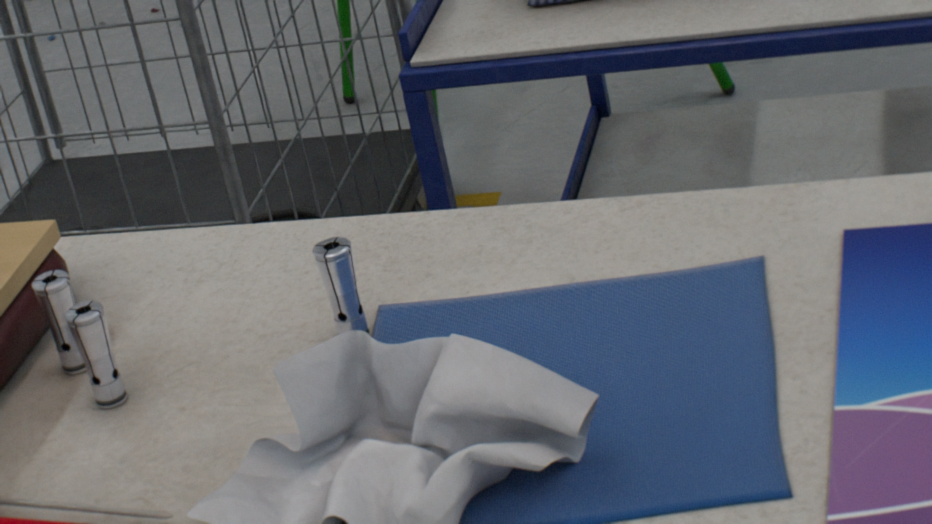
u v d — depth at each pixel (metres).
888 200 1.148
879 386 0.966
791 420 0.962
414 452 0.946
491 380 0.943
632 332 1.075
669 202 1.211
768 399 0.982
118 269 1.299
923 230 1.100
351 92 3.514
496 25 1.966
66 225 2.930
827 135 2.639
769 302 1.072
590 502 0.936
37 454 1.097
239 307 1.210
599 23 1.909
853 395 0.965
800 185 1.192
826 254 1.106
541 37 1.909
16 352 1.180
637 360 1.047
